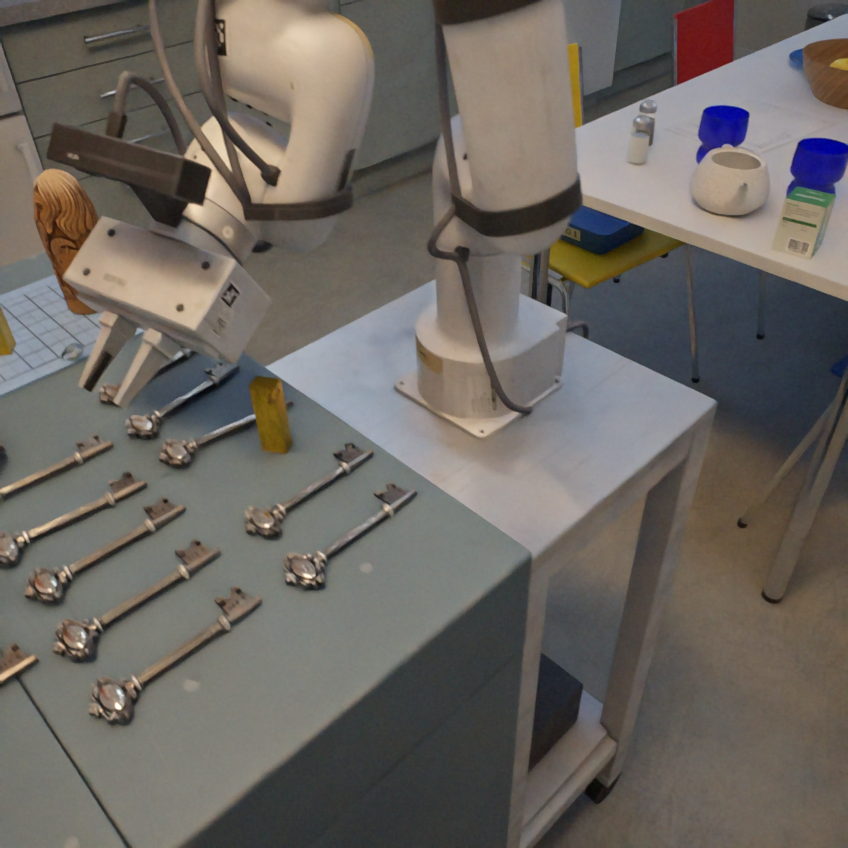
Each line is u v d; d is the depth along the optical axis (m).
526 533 0.685
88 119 2.264
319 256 2.843
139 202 2.484
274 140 0.608
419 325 0.802
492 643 0.577
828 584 1.671
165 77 0.608
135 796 0.431
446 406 0.795
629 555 1.747
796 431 2.047
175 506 0.592
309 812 0.495
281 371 0.877
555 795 1.140
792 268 1.215
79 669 0.493
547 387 0.825
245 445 0.651
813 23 3.860
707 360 2.295
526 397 0.804
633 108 1.768
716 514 1.833
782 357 2.297
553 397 0.828
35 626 0.519
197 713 0.468
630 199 1.408
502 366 0.757
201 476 0.624
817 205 1.178
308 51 0.541
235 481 0.619
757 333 2.369
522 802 0.969
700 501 1.866
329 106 0.556
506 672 0.622
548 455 0.760
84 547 0.571
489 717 0.641
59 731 0.462
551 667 1.172
